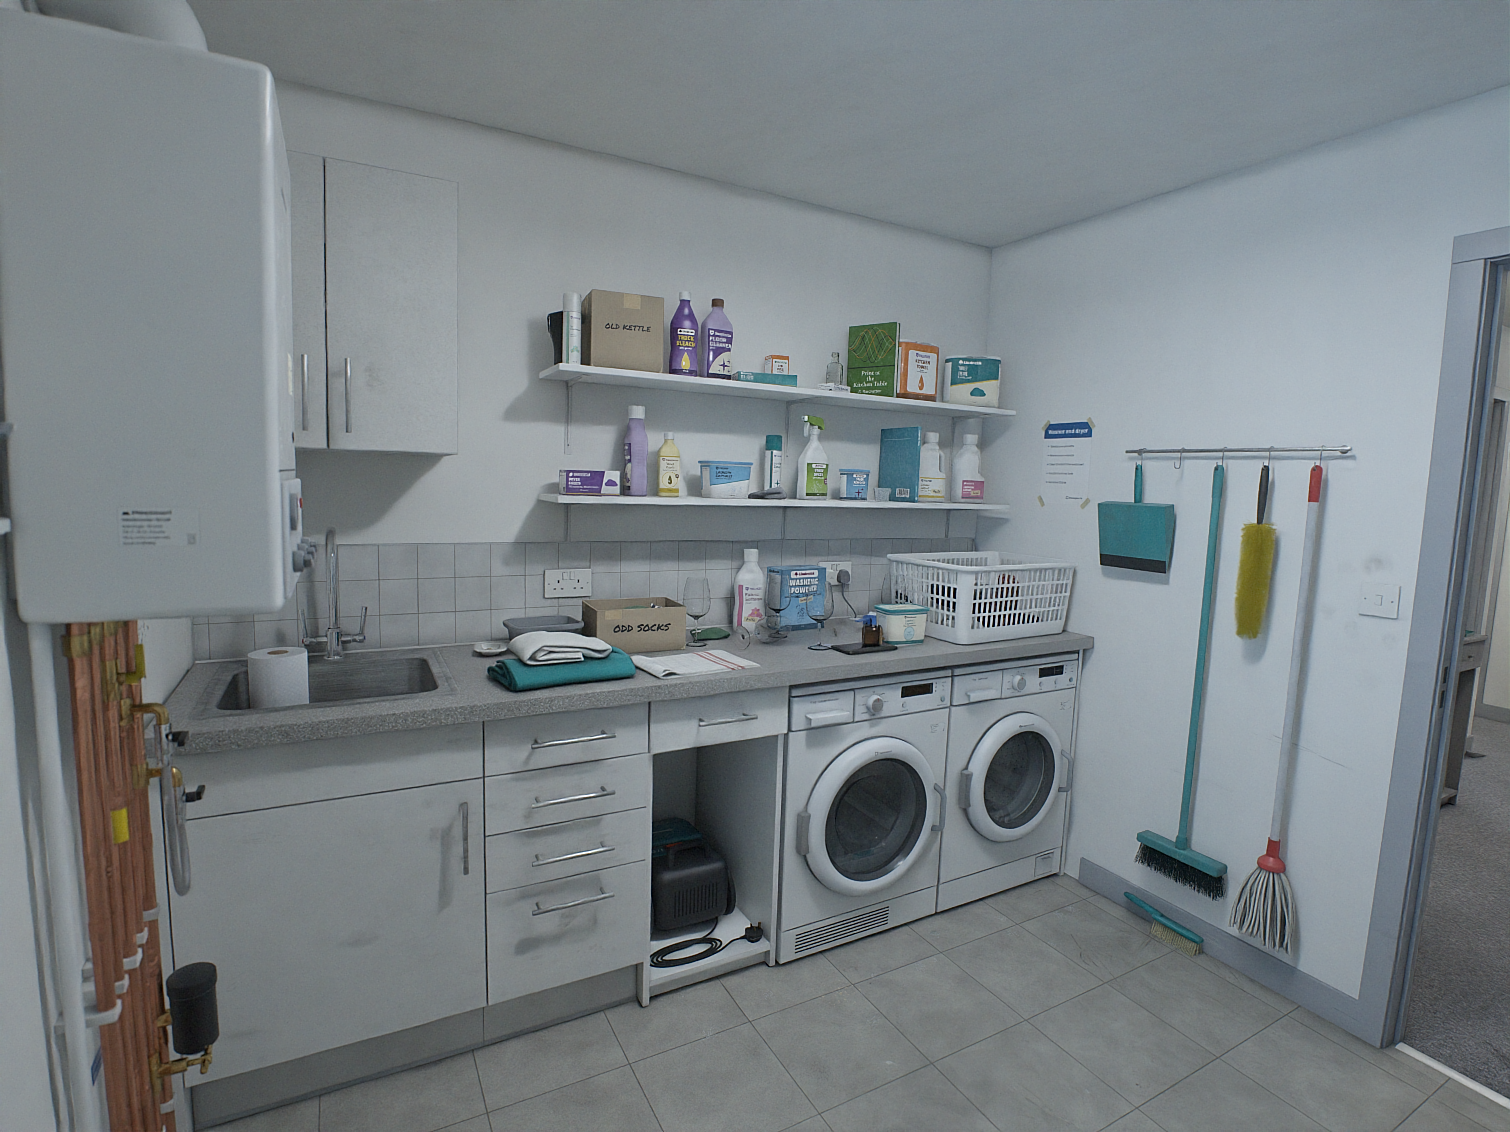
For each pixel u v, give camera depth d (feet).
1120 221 8.333
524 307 7.218
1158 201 7.931
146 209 2.907
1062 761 8.647
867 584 9.545
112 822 3.533
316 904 5.165
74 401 2.866
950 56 5.510
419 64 5.832
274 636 6.480
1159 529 7.768
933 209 8.649
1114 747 8.557
